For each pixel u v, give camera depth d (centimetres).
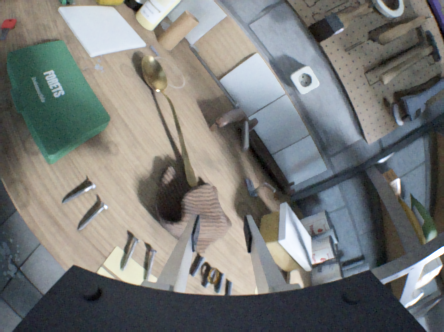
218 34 47.2
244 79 51.7
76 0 16.9
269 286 6.2
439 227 44.1
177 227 16.9
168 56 36.3
